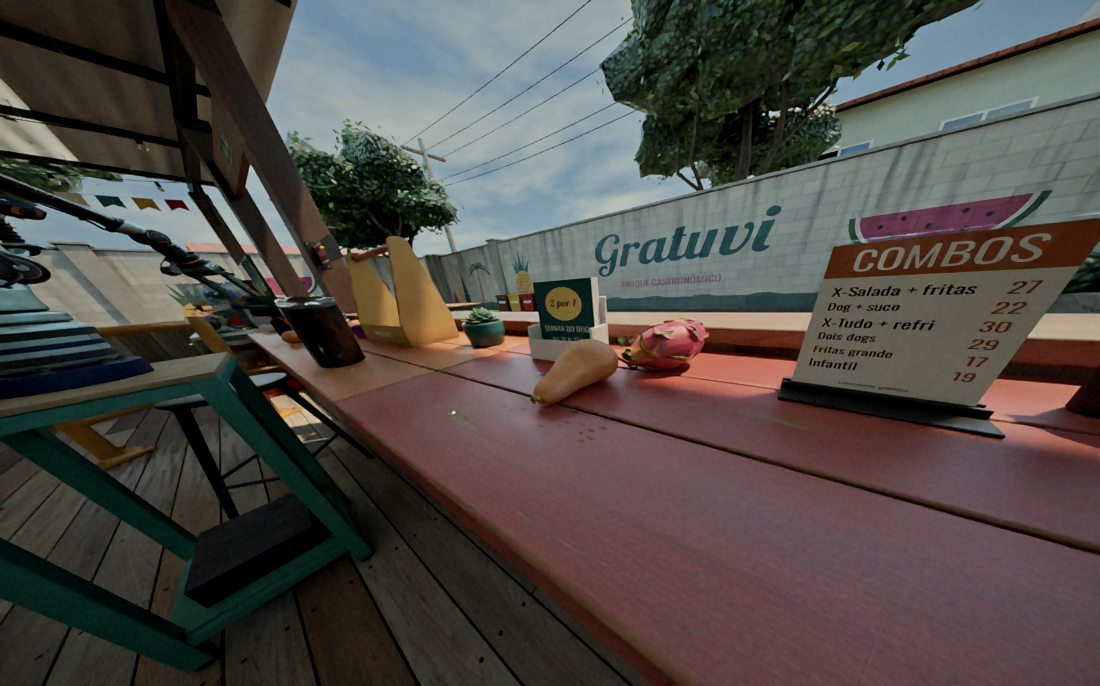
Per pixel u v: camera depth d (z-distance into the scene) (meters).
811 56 3.514
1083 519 0.111
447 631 0.674
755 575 0.100
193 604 0.676
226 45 1.063
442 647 0.644
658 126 6.019
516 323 0.617
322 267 1.407
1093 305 2.430
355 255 0.646
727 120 6.043
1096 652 0.075
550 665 0.599
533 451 0.185
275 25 1.324
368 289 0.699
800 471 0.152
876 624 0.084
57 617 0.479
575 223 5.686
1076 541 0.103
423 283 0.579
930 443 0.162
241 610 0.666
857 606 0.089
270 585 0.715
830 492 0.133
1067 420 0.173
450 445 0.201
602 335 0.368
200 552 0.733
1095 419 0.172
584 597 0.098
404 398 0.300
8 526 1.149
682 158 6.207
